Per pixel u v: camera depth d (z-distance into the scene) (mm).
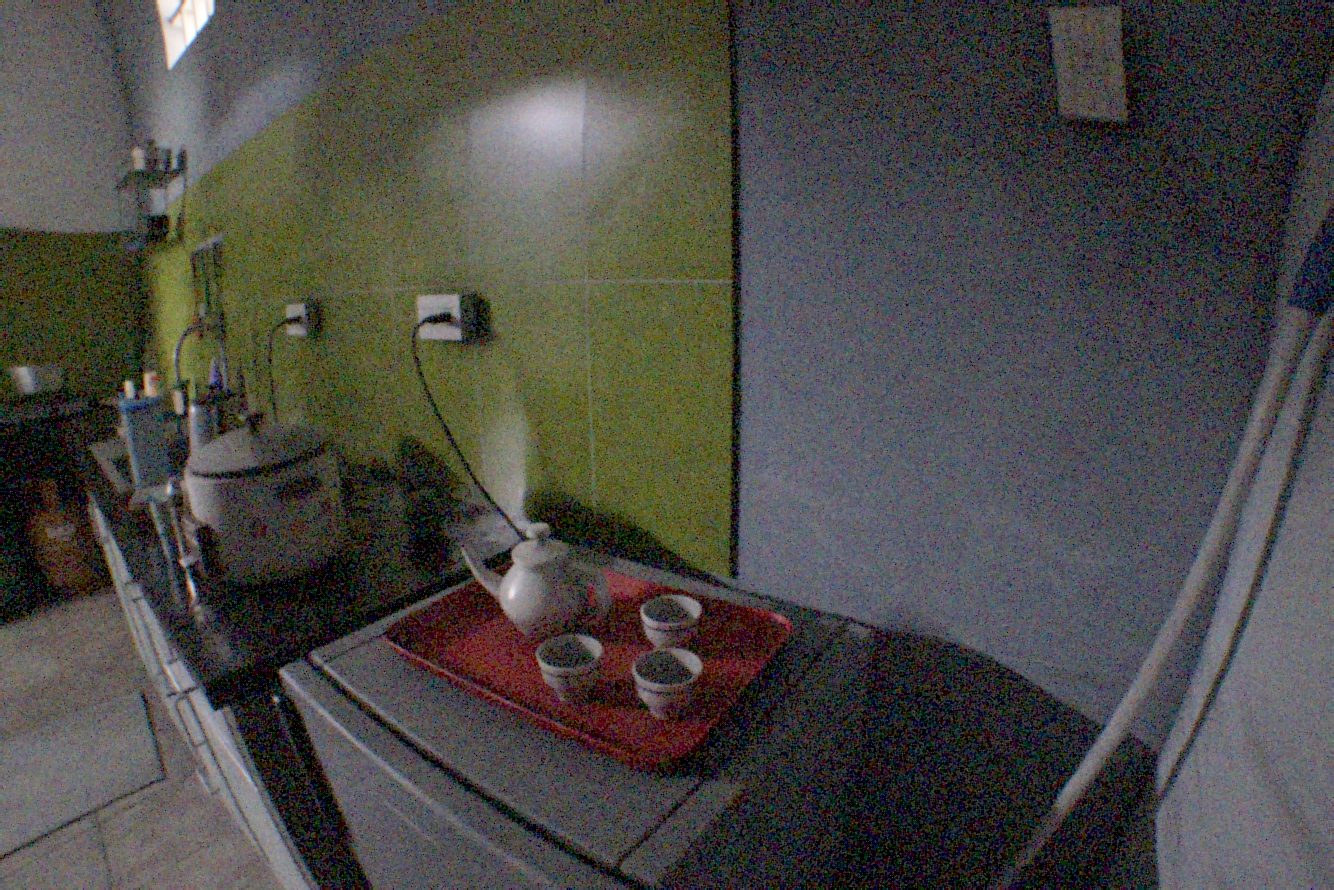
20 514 2354
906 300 692
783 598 870
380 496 1215
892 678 805
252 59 1477
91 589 2236
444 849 467
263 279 1555
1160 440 565
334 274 1309
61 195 2321
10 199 2202
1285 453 407
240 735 639
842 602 822
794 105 702
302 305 1356
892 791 840
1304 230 401
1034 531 667
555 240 934
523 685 610
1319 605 314
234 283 1707
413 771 484
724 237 787
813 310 756
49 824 1162
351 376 1343
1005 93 568
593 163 866
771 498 846
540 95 888
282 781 687
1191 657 573
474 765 498
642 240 852
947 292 665
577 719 563
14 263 2230
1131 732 628
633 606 763
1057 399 624
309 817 720
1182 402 542
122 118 2455
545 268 956
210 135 1759
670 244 831
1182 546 567
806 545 833
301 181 1342
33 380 2072
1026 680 702
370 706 566
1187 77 453
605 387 944
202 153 1831
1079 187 554
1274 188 436
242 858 1129
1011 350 641
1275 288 455
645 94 795
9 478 2309
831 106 679
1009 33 541
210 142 1764
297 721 608
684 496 911
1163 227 512
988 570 706
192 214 1944
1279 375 351
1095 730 657
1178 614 433
